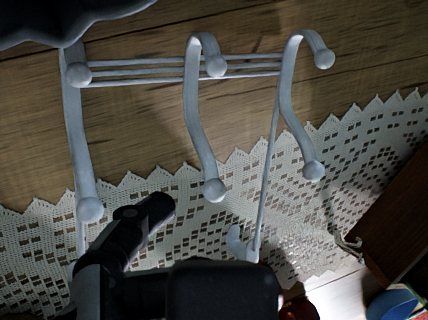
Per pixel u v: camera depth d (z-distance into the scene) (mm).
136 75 364
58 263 467
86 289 156
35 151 372
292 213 590
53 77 337
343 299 858
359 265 787
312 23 403
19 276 460
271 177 522
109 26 330
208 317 68
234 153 468
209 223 532
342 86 472
